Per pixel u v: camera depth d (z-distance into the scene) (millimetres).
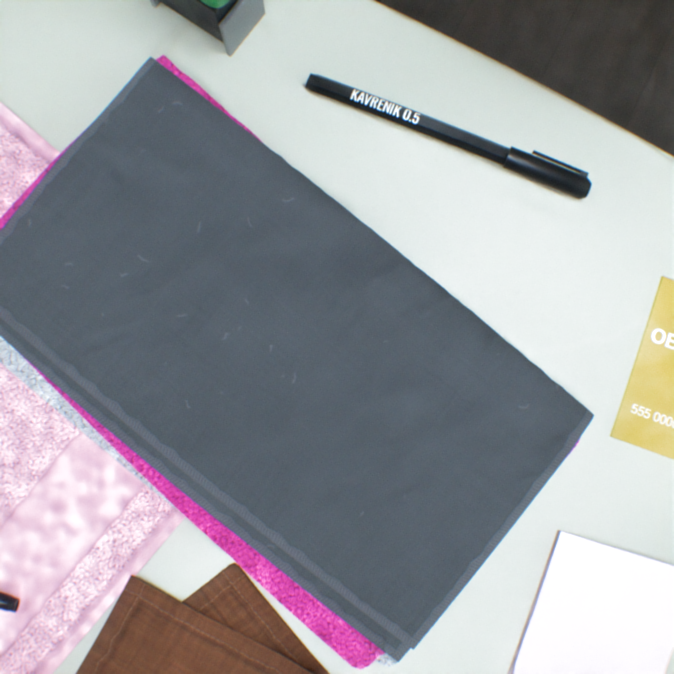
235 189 477
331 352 470
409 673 479
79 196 472
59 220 471
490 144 490
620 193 500
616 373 493
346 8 504
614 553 478
